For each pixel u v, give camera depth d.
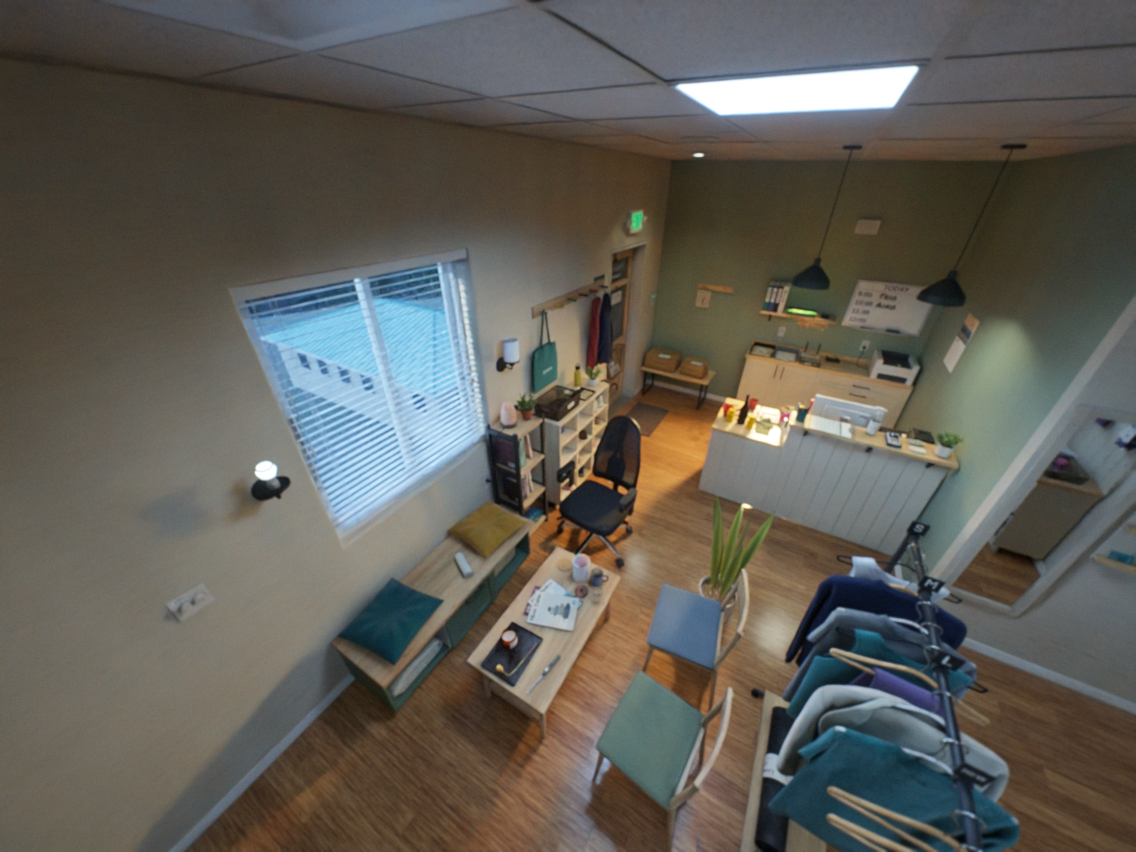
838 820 0.933
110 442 1.227
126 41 0.797
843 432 2.984
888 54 0.798
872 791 1.101
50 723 1.274
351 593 2.220
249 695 1.852
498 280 2.573
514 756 2.093
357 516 2.186
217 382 1.426
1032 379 2.191
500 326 2.716
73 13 0.659
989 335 2.831
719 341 5.217
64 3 0.620
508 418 2.799
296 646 2.003
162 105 1.131
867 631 1.290
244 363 1.482
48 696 1.253
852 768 1.112
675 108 1.438
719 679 2.440
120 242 1.134
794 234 4.287
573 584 2.502
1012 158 3.051
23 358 1.040
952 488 2.693
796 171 4.037
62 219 1.034
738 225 4.511
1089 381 1.784
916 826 0.890
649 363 5.437
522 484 3.081
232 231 1.347
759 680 2.438
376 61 0.923
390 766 2.045
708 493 3.914
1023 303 2.514
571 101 1.352
